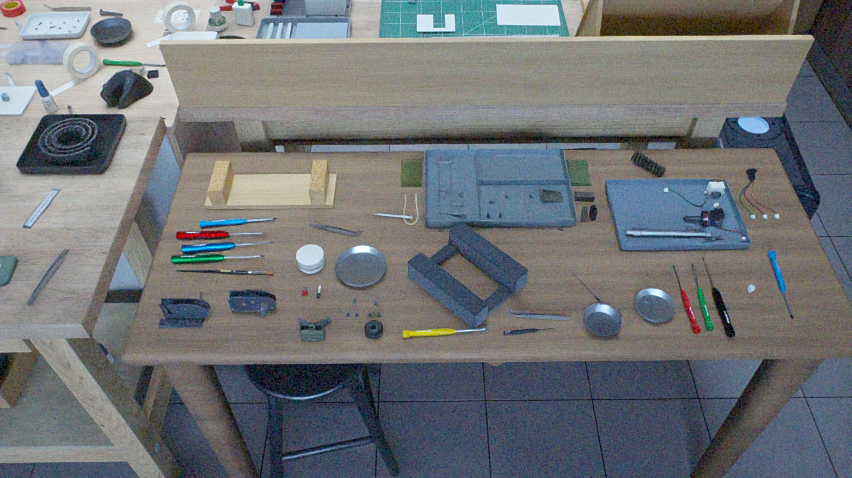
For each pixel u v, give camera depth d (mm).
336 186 1453
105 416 1464
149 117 1446
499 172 1476
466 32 1646
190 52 1365
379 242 1351
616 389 1978
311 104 1463
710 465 1672
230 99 1452
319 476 1813
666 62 1393
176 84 1422
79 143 1348
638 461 1838
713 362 2035
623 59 1387
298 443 1873
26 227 1242
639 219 1384
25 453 1644
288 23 1657
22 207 1277
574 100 1462
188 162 1502
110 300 1984
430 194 1433
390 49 1364
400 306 1251
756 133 2079
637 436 1884
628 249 1332
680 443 1871
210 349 1193
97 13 1802
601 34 1590
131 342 1202
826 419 1916
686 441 1875
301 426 1906
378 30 1658
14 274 1174
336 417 1923
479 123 1581
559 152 1503
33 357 1738
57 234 1233
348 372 1505
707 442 1873
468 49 1366
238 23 1670
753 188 1447
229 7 1710
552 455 1850
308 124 1578
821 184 2521
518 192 1436
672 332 1214
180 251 1337
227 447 1549
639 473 1817
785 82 1433
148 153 1377
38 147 1381
